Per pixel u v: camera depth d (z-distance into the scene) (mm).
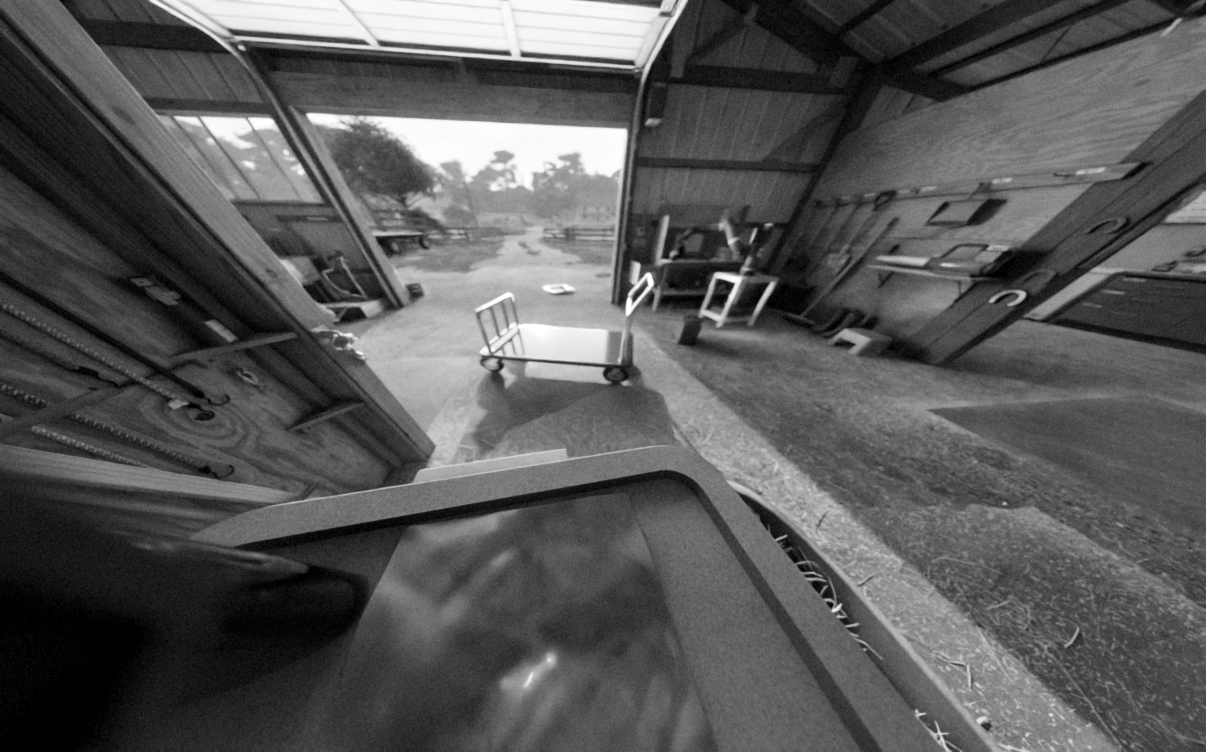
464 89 2185
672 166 2821
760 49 2291
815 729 127
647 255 3533
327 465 853
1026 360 2254
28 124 376
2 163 377
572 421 1474
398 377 1885
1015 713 592
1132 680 638
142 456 486
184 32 1931
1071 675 644
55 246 415
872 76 2388
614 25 1689
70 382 420
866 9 2052
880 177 2381
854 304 2660
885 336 2261
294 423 759
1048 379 1962
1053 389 1835
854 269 2639
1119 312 2736
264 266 589
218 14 1627
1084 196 1470
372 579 179
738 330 2859
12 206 384
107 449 450
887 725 124
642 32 1744
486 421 1466
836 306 2835
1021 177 1644
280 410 724
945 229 2005
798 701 135
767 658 148
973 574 833
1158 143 1283
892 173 2295
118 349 468
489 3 1538
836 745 123
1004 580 820
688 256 3356
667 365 2101
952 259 1861
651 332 2773
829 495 1078
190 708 131
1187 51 1213
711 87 2432
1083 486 1128
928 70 2497
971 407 1632
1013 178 1673
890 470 1195
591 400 1657
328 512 213
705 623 161
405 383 1814
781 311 3546
